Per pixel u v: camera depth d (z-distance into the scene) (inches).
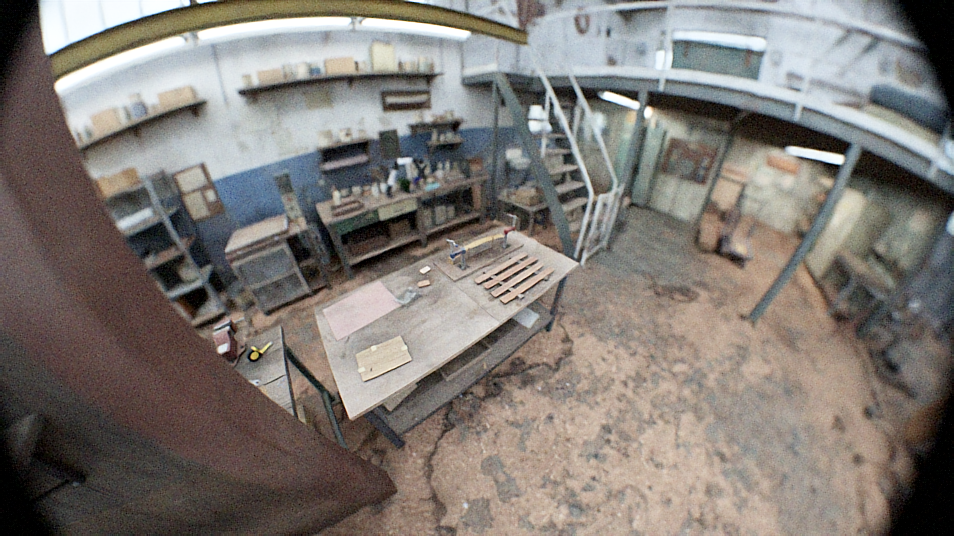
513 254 69.75
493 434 54.53
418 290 57.33
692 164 140.15
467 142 152.78
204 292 86.12
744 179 165.73
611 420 54.26
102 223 5.85
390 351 42.27
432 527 36.16
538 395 63.09
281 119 82.43
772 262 110.40
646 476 40.33
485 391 64.95
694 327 77.03
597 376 66.28
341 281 108.58
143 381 6.79
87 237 4.76
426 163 132.32
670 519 30.57
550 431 54.07
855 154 26.78
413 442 52.30
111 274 6.05
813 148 74.24
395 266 118.65
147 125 46.57
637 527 31.36
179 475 9.81
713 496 31.12
